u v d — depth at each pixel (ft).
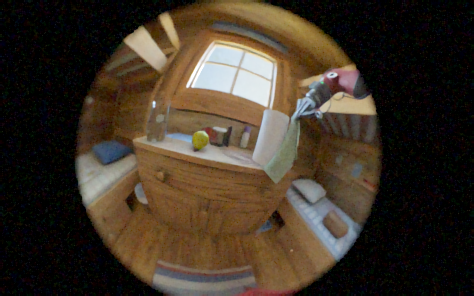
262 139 1.193
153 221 1.279
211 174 1.049
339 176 1.509
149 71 1.140
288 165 0.995
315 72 1.569
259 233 1.933
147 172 0.924
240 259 1.008
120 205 0.618
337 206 1.112
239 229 1.537
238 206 1.259
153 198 1.080
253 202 1.291
